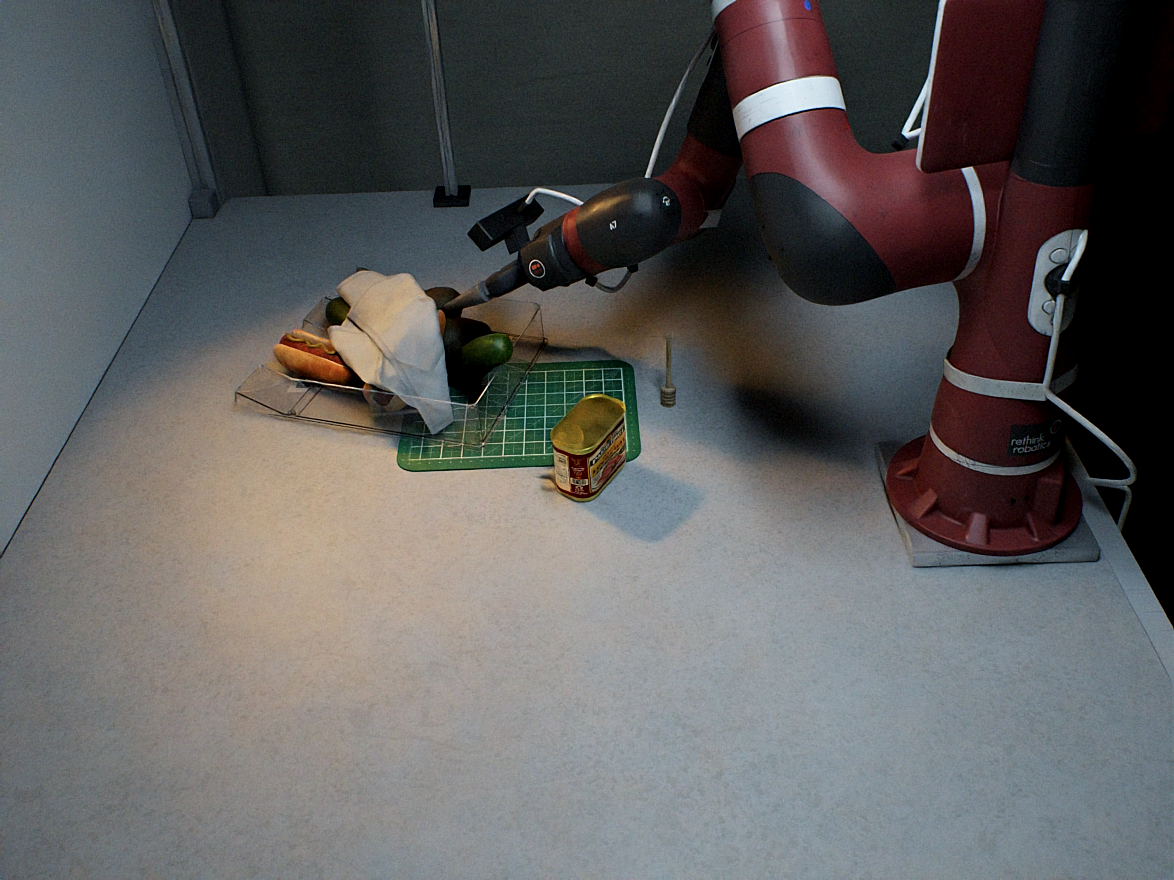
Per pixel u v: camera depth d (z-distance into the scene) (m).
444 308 1.547
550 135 2.613
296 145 2.620
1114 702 1.089
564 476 1.326
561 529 1.305
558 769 1.051
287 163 2.647
